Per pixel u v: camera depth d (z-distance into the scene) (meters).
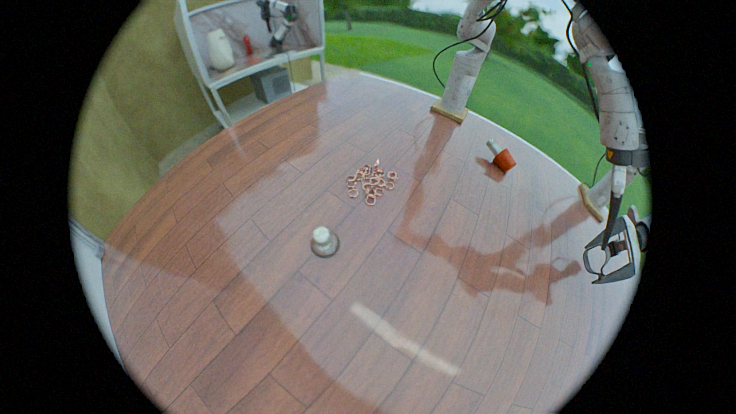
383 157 0.407
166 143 1.454
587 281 0.205
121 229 0.243
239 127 0.486
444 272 0.255
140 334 0.128
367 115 0.523
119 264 0.191
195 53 0.654
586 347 0.114
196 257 0.245
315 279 0.246
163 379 0.097
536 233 0.292
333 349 0.189
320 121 0.496
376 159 0.402
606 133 0.101
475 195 0.350
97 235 0.283
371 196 0.326
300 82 2.587
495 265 0.258
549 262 0.250
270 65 1.128
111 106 0.605
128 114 0.873
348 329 0.206
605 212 0.328
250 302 0.216
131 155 0.884
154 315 0.163
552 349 0.147
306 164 0.386
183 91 1.328
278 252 0.267
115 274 0.173
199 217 0.293
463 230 0.300
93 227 0.268
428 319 0.214
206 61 1.223
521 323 0.192
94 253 0.152
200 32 0.968
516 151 0.469
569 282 0.216
